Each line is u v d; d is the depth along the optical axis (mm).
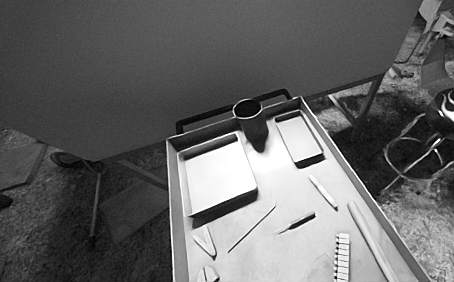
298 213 443
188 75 578
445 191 1305
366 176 1396
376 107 1803
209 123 778
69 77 469
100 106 553
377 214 414
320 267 380
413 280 361
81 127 582
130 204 1348
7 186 1438
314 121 569
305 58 692
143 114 627
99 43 438
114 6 399
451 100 737
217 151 552
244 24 522
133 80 530
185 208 431
